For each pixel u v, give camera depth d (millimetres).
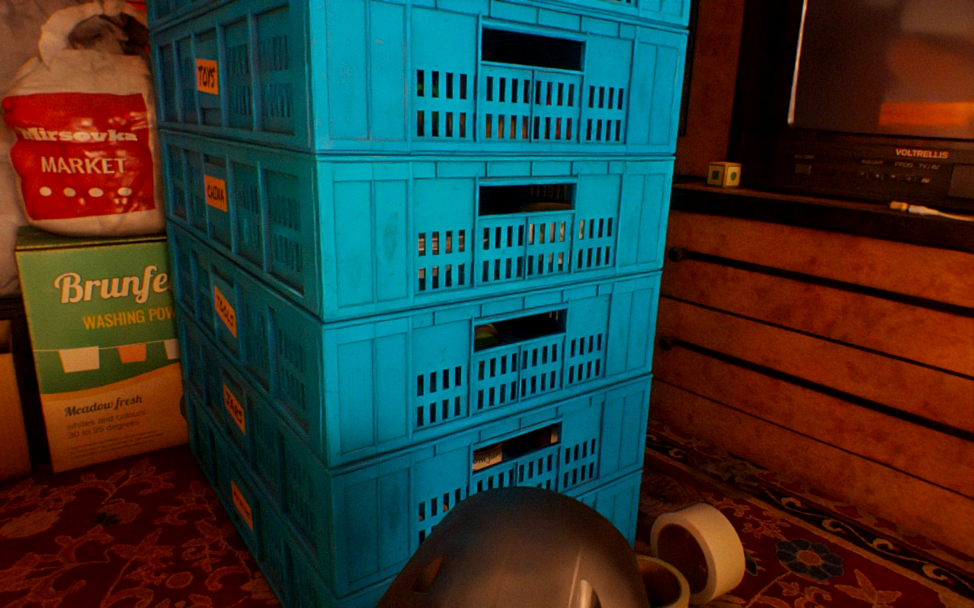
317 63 447
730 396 1125
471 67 528
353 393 531
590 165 633
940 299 861
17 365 982
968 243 815
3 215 1072
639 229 701
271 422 677
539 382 666
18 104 877
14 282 1110
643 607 318
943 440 884
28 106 878
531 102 572
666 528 803
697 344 1158
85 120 901
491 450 712
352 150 479
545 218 617
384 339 537
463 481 632
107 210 948
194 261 849
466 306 581
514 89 886
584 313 683
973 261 826
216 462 930
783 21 1031
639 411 779
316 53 445
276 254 592
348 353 519
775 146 1071
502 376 632
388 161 498
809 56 1014
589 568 302
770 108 1071
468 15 515
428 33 498
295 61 468
